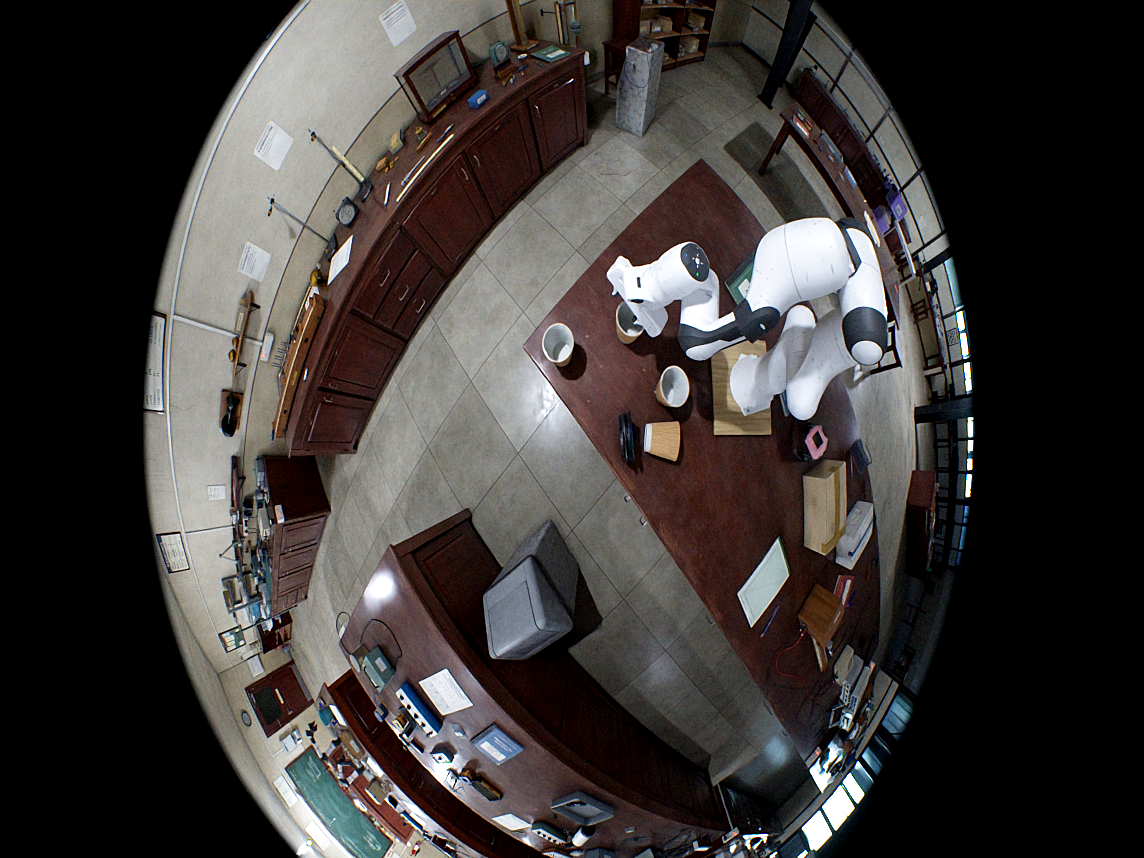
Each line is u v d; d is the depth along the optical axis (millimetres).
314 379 1182
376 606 964
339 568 2077
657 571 1627
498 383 1830
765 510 738
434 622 916
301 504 1694
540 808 797
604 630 1661
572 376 860
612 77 1810
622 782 883
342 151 809
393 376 1984
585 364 856
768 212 1531
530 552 1192
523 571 1074
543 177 1852
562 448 1751
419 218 1245
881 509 1097
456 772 879
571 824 761
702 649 1533
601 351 849
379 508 1971
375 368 1715
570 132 1568
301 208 777
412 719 898
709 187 801
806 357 366
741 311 344
